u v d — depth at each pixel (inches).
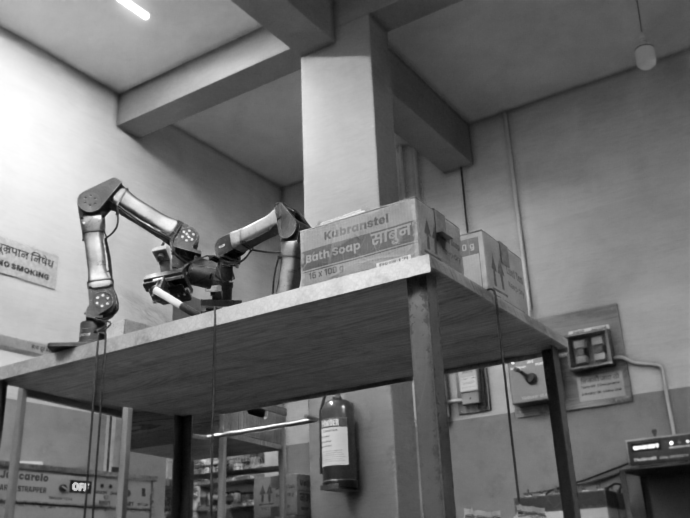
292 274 86.35
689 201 191.65
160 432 128.95
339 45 172.14
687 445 163.95
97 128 201.63
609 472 183.61
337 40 172.90
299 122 227.80
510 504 193.78
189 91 195.22
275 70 187.80
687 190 192.67
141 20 184.07
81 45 191.61
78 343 74.64
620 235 198.39
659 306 188.33
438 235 64.66
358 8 172.28
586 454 187.54
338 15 174.96
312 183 164.83
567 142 213.62
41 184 182.88
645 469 165.78
